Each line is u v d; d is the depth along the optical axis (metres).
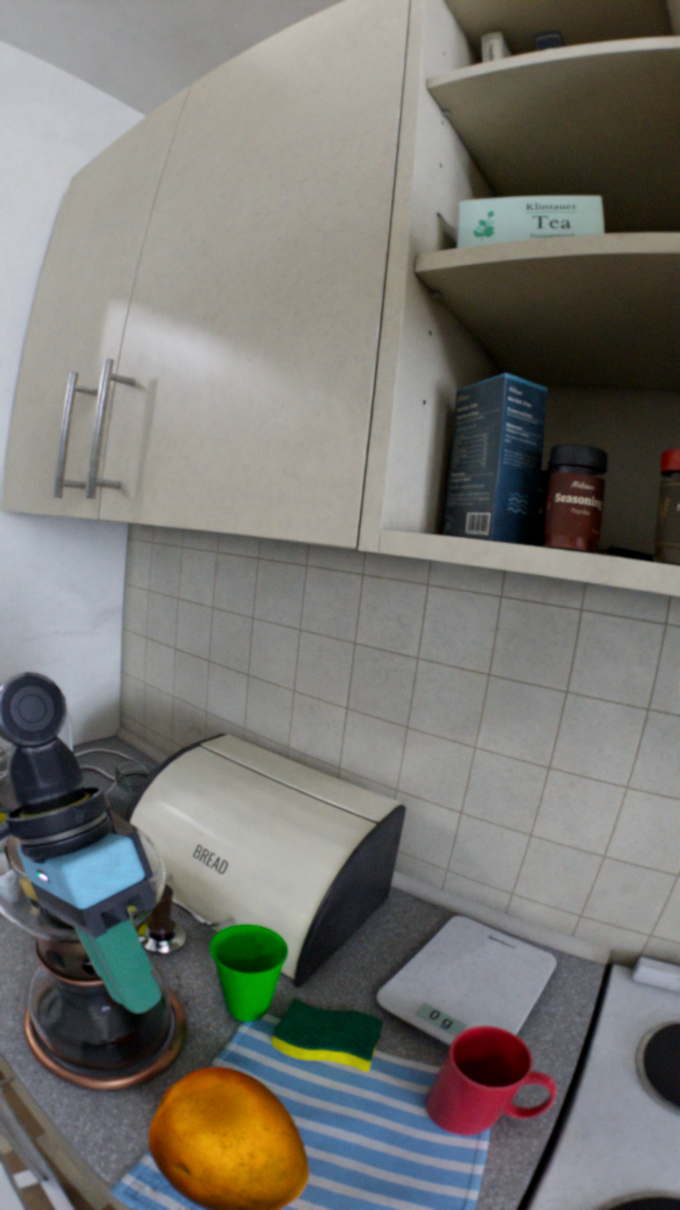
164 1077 0.345
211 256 0.478
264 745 0.899
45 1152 0.585
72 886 0.233
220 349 0.467
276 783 0.719
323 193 0.391
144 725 1.119
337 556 0.796
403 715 0.736
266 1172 0.210
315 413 0.403
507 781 0.645
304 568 0.834
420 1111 0.331
